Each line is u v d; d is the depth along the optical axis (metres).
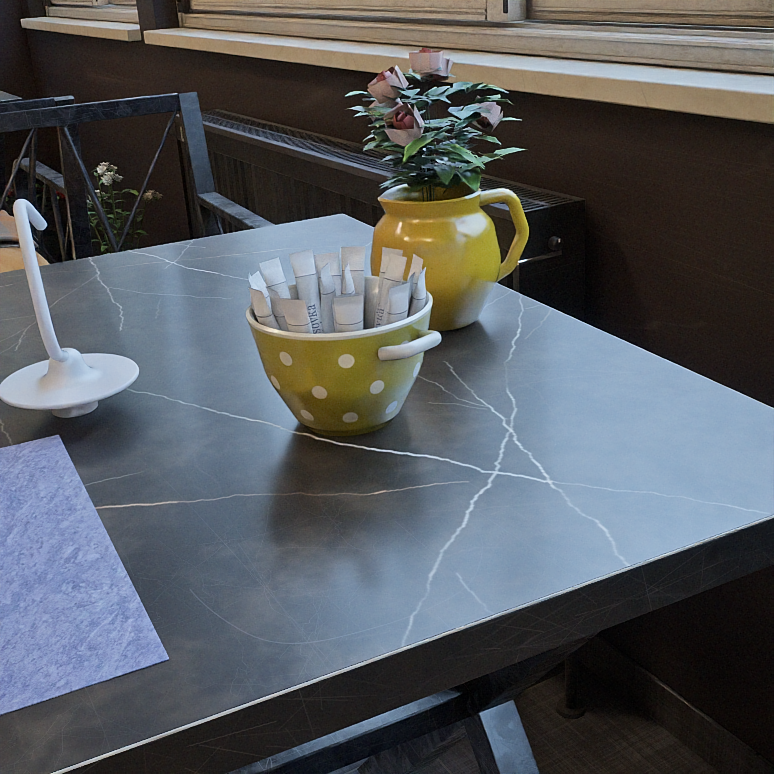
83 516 0.568
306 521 0.550
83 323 0.879
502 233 1.265
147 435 0.663
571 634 0.488
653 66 1.244
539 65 1.327
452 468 0.595
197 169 1.864
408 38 1.697
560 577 0.487
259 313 0.613
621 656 1.487
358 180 1.553
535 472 0.585
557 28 1.411
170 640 0.461
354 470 0.600
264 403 0.698
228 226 2.078
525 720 1.475
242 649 0.452
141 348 0.813
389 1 1.731
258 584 0.498
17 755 0.399
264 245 1.080
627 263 1.283
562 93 1.258
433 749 1.101
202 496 0.583
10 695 0.431
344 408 0.621
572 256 1.287
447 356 0.757
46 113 1.748
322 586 0.493
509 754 0.970
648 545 0.508
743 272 1.126
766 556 0.534
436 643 0.452
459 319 0.798
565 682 1.471
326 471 0.601
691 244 1.182
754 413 0.638
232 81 2.220
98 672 0.442
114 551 0.532
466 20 1.564
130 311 0.902
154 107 1.823
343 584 0.493
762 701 1.266
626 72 1.207
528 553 0.508
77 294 0.959
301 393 0.619
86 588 0.502
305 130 1.893
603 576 0.486
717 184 1.127
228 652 0.450
